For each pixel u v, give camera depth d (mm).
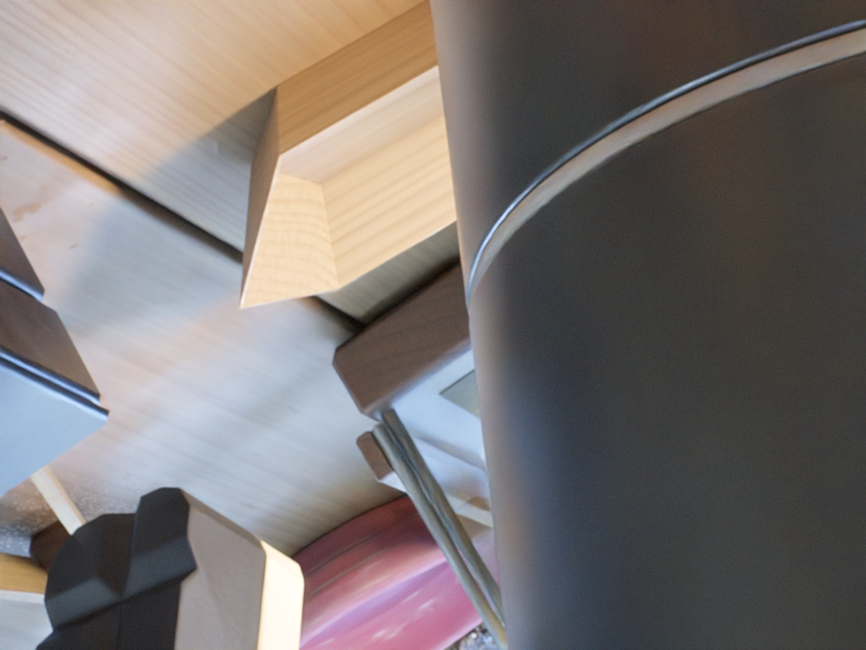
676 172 241
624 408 241
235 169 499
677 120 243
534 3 264
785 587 221
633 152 246
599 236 248
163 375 573
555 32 260
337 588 730
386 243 531
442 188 531
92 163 470
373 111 508
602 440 243
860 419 221
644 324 241
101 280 510
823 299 227
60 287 502
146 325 543
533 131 261
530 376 258
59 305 510
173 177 487
